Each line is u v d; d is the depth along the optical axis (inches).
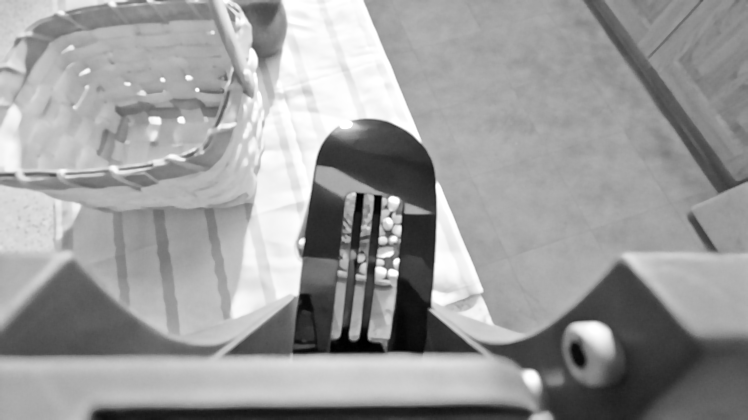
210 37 12.35
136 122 14.97
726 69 44.95
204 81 13.60
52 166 11.89
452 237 13.24
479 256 49.32
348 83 15.72
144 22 11.93
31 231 13.80
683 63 49.95
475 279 12.79
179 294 12.83
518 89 58.32
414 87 58.94
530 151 54.51
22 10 17.69
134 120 14.91
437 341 4.13
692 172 52.73
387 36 62.67
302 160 14.50
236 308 12.62
